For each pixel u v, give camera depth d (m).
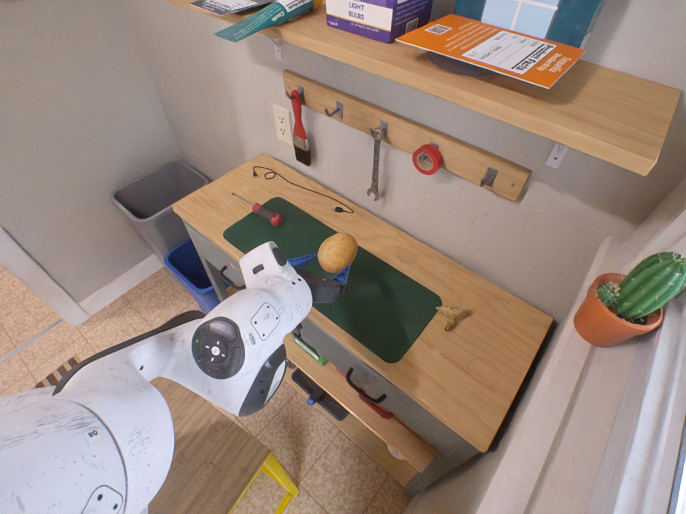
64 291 1.593
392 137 0.795
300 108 0.906
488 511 0.357
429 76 0.447
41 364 1.601
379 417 1.101
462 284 0.851
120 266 1.782
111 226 1.637
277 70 0.934
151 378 0.424
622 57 0.472
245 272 0.534
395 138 0.791
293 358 1.220
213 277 1.248
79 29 1.179
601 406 0.428
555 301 0.790
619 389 0.442
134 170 1.590
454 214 0.834
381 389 0.780
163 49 1.249
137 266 1.854
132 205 1.610
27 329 1.713
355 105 0.809
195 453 0.710
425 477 1.009
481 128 0.666
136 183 1.577
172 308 1.814
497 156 0.673
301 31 0.543
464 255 0.891
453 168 0.739
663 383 0.374
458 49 0.432
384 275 0.858
